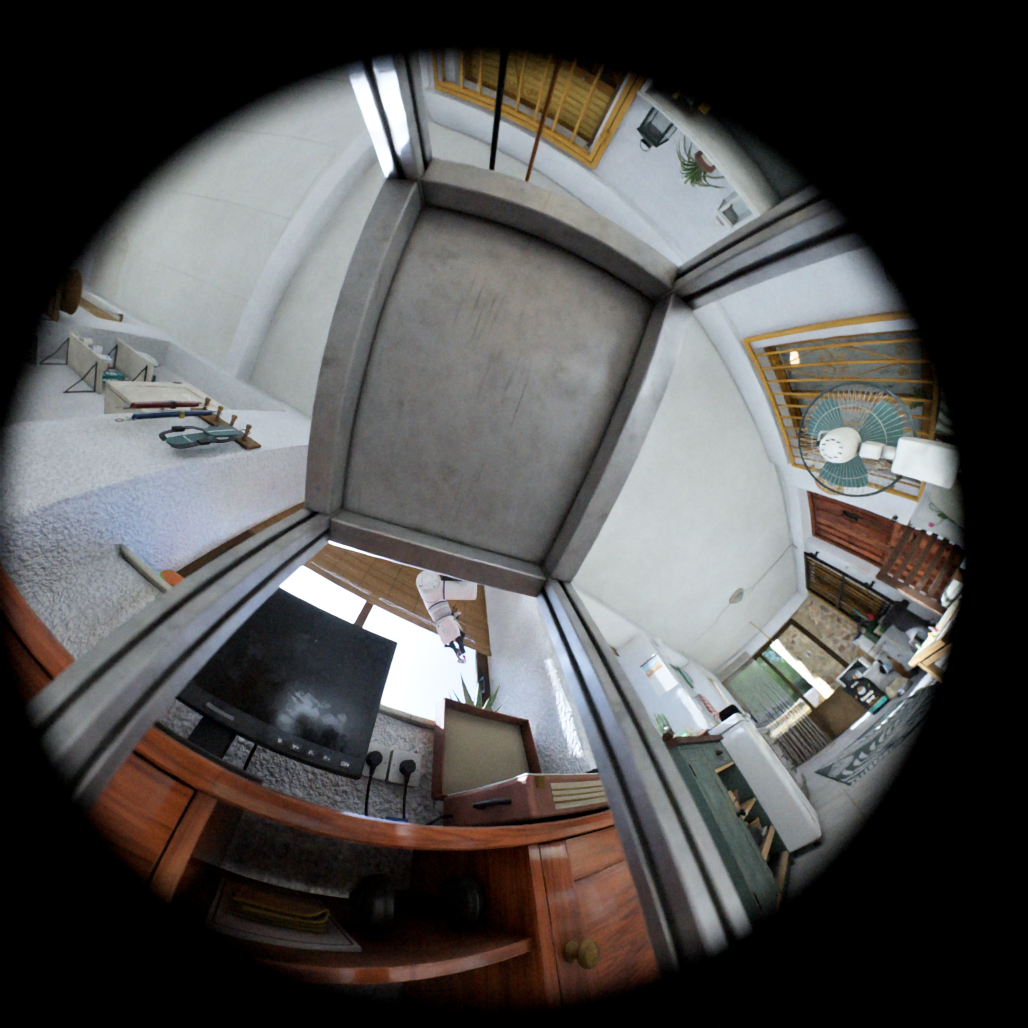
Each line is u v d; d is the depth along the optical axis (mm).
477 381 237
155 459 389
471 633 1326
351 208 811
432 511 301
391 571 1347
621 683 166
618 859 183
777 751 915
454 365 229
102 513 247
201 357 1041
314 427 215
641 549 2032
